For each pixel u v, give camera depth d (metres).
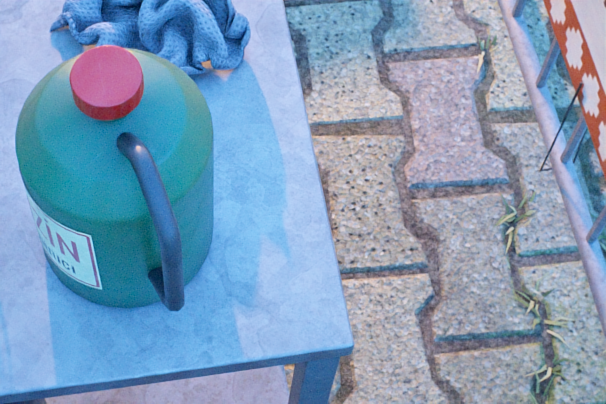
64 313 0.897
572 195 1.511
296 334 0.901
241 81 1.001
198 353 0.890
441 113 1.736
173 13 0.983
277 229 0.940
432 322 1.588
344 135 1.713
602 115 1.336
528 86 1.593
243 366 0.897
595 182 1.704
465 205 1.669
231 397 1.298
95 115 0.739
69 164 0.756
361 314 1.585
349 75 1.757
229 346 0.894
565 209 1.676
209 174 0.818
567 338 1.587
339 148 1.699
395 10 1.817
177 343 0.892
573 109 1.759
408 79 1.759
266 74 1.006
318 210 0.950
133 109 0.745
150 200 0.714
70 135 0.758
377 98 1.742
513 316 1.597
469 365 1.561
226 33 0.999
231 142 0.974
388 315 1.587
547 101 1.572
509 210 1.670
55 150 0.759
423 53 1.787
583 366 1.570
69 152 0.757
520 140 1.724
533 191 1.686
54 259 0.864
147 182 0.713
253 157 0.968
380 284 1.606
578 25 1.367
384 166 1.690
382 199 1.666
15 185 0.944
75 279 0.867
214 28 0.982
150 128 0.763
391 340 1.571
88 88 0.733
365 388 1.538
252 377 1.310
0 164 0.952
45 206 0.781
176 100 0.780
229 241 0.933
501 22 1.820
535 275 1.627
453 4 1.832
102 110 0.732
